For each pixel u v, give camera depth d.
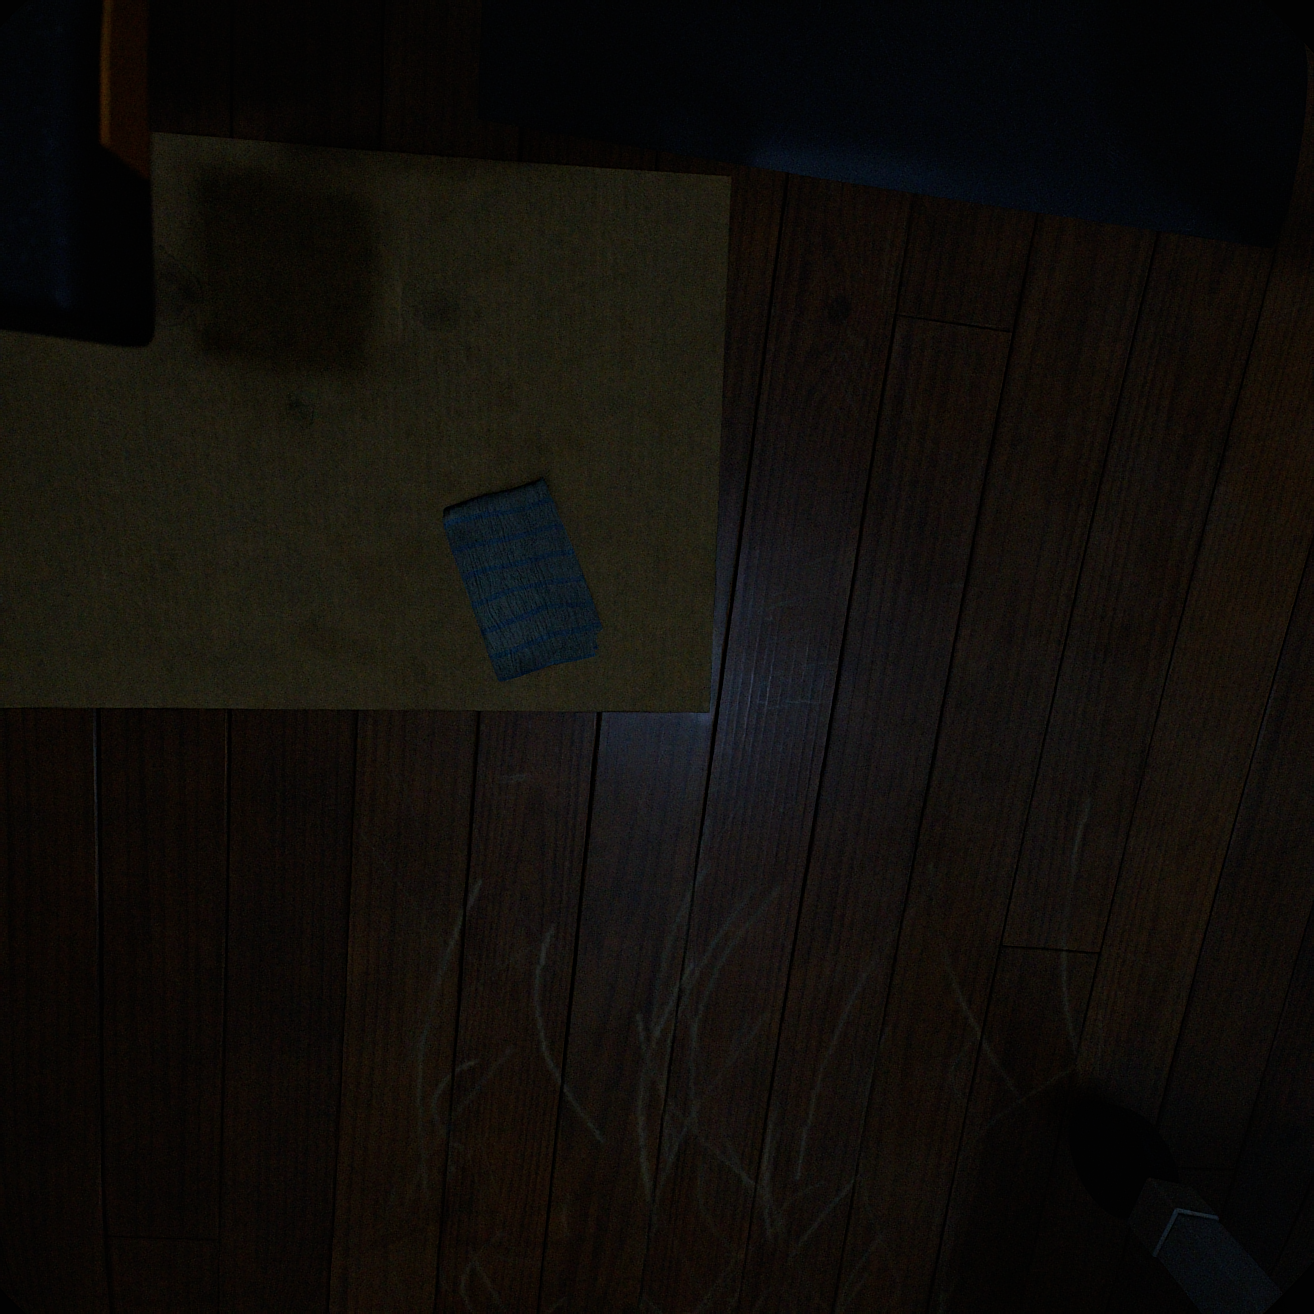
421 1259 0.492
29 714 0.407
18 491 0.381
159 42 0.353
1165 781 0.470
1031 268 0.404
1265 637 0.456
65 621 0.395
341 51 0.360
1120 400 0.422
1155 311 0.414
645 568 0.414
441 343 0.384
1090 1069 0.506
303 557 0.398
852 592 0.431
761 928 0.467
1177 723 0.463
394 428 0.390
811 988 0.478
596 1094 0.480
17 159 0.085
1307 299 0.419
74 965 0.436
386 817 0.434
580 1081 0.477
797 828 0.456
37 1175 0.459
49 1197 0.462
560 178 0.374
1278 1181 0.538
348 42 0.359
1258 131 0.394
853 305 0.400
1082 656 0.449
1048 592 0.440
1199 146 0.393
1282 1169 0.536
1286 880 0.490
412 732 0.425
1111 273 0.408
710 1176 0.498
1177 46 0.383
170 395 0.378
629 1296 0.511
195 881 0.432
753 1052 0.483
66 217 0.087
